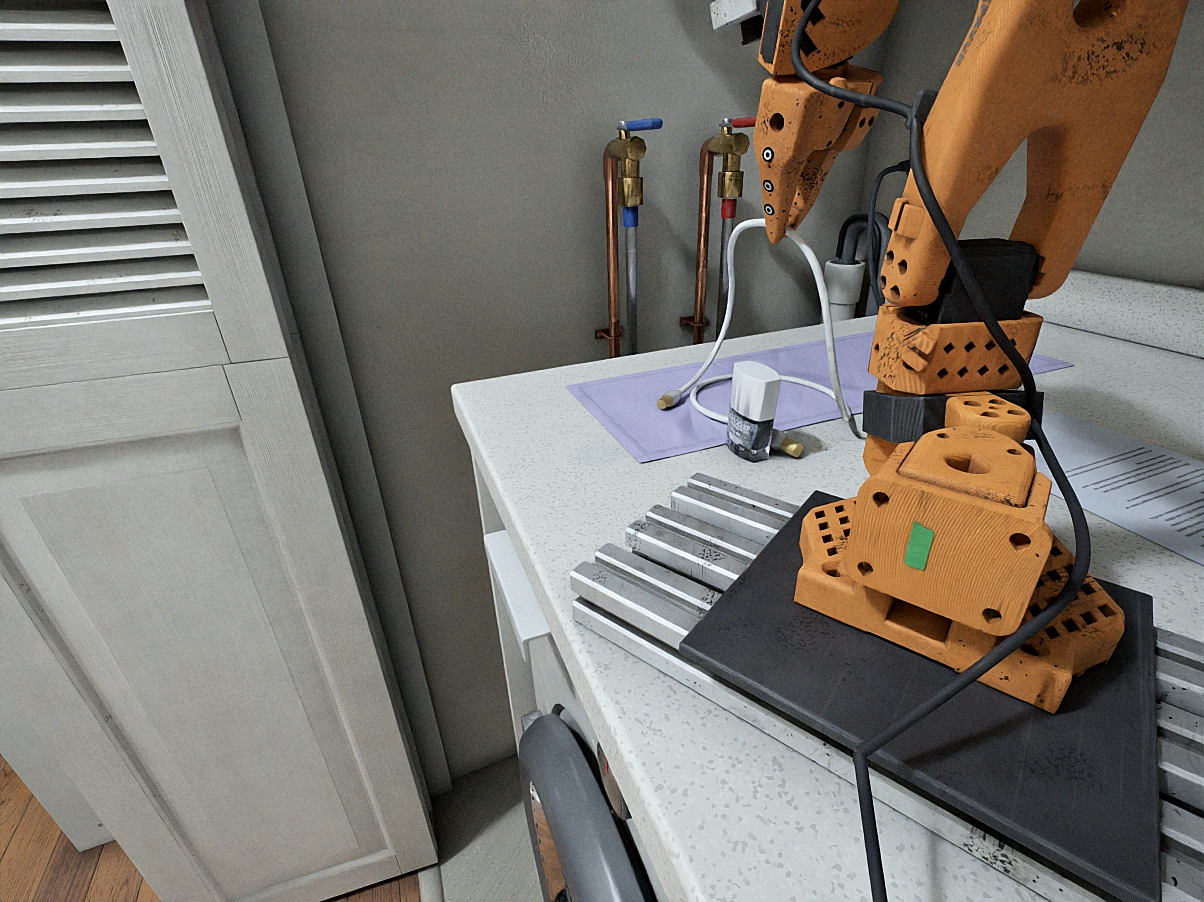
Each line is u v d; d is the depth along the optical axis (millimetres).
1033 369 547
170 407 557
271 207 618
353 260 688
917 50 781
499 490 394
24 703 643
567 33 671
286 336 570
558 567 314
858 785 157
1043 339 626
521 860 998
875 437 263
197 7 507
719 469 402
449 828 1050
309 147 626
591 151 735
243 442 597
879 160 870
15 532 570
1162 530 323
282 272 647
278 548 661
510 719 1123
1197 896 144
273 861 869
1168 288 570
